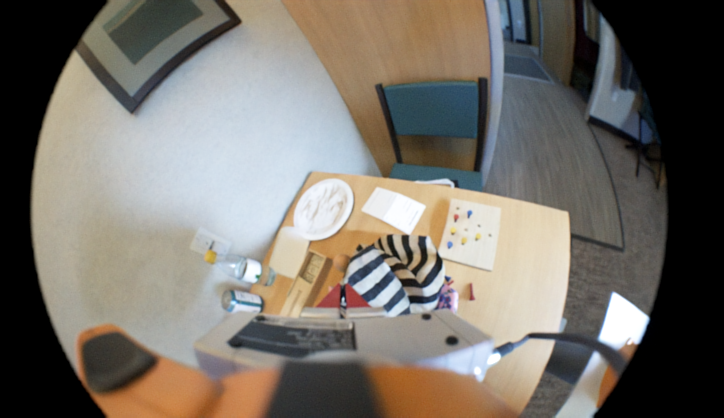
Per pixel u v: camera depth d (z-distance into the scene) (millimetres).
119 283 183
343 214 474
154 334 247
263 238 572
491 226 296
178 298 334
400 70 508
